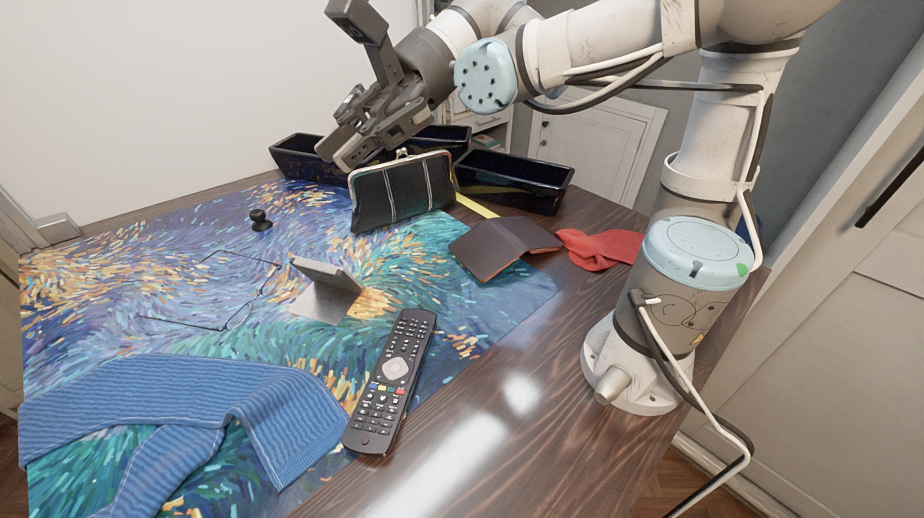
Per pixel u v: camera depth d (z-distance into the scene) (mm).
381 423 373
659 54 262
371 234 664
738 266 298
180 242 632
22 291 535
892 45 1039
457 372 448
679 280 310
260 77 746
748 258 307
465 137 851
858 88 1122
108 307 515
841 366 743
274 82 767
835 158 1073
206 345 470
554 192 677
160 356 450
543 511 339
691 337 348
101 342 469
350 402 415
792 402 848
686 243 321
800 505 946
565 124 1893
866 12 1046
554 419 407
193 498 339
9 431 1182
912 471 736
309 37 772
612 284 578
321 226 679
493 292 556
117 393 411
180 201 737
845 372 742
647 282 339
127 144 654
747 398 926
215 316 507
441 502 342
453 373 447
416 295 548
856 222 594
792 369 815
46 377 430
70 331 482
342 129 390
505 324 509
